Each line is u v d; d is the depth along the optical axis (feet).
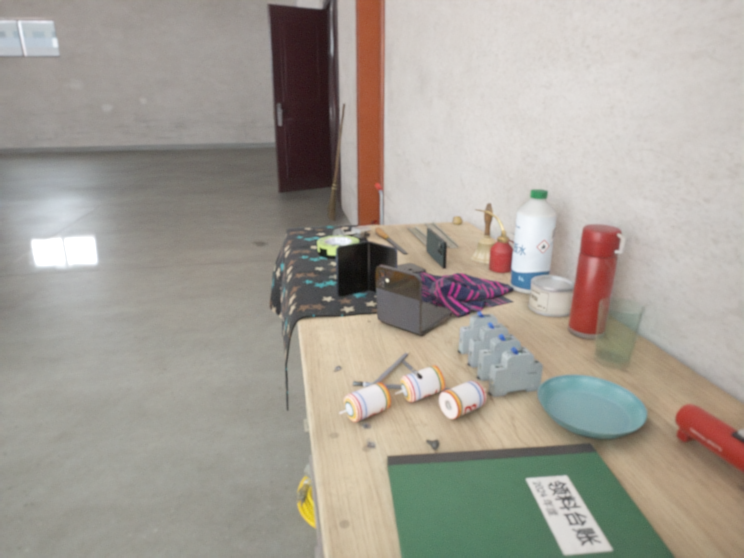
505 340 2.623
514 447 2.162
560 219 4.146
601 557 1.584
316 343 3.065
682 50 2.787
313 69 20.596
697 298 2.802
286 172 21.201
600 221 3.625
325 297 3.709
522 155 4.717
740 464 1.916
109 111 36.712
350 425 2.307
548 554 1.596
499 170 5.229
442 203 7.129
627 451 2.135
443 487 1.875
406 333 3.196
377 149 13.945
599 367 2.798
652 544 1.628
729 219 2.565
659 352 2.960
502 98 5.049
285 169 21.137
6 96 35.112
